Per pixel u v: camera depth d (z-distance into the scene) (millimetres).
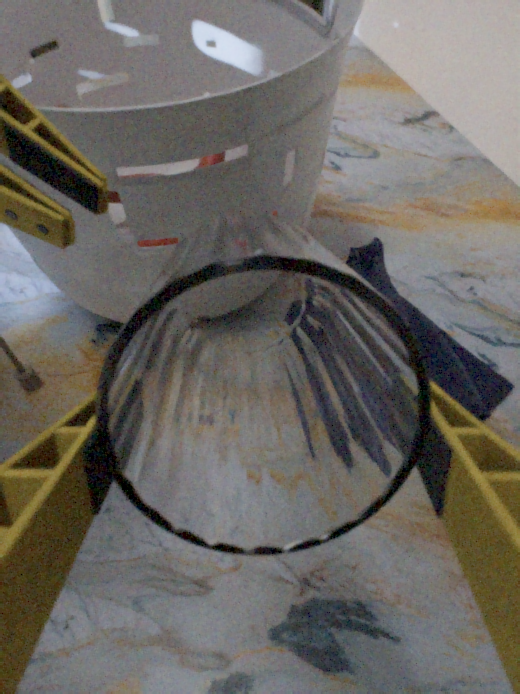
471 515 82
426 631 394
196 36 596
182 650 387
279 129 368
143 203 369
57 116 303
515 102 680
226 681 375
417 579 416
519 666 67
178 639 391
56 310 585
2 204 144
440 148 771
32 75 558
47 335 563
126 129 313
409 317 533
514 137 698
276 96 336
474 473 83
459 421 103
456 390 493
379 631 394
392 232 661
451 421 106
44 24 543
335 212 685
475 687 374
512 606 69
